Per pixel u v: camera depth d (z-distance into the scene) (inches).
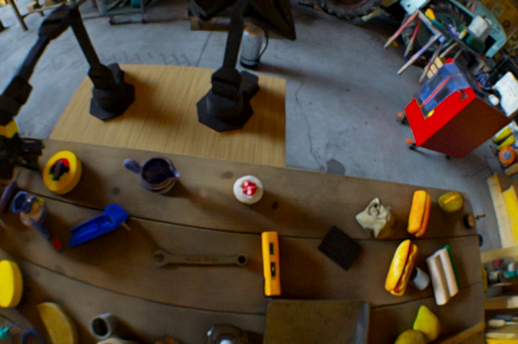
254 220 20.73
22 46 73.53
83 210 18.15
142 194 20.04
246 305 17.22
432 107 57.91
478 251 22.65
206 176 21.90
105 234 17.69
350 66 91.49
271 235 19.06
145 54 76.31
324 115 74.07
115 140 27.89
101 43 77.59
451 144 64.67
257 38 66.50
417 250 19.77
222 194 21.36
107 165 20.62
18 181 17.51
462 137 60.00
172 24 88.17
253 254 19.33
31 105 58.61
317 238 20.99
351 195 23.42
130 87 31.95
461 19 80.89
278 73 80.19
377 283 19.42
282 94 35.98
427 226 23.18
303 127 70.14
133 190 20.04
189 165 22.13
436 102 55.80
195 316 16.12
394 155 71.94
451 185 71.48
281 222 21.02
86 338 12.98
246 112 32.67
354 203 23.04
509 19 108.66
